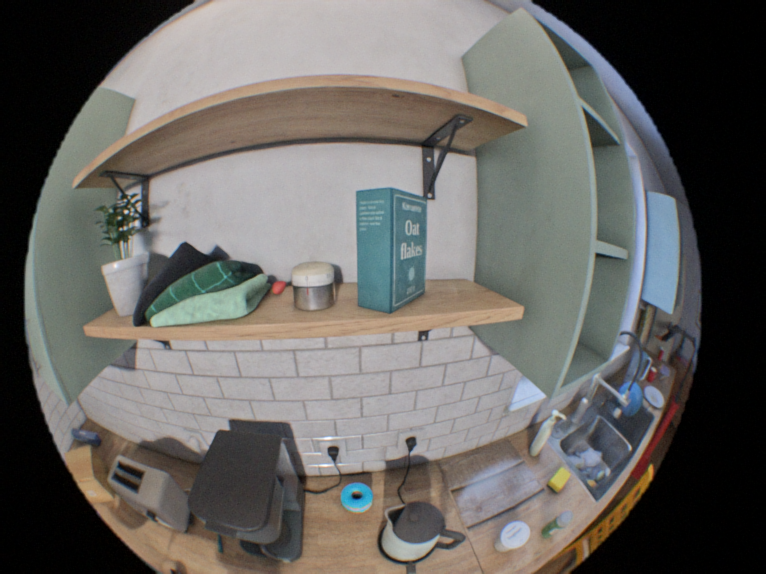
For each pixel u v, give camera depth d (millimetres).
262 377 526
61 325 160
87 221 231
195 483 302
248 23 233
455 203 463
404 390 586
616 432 507
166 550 179
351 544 421
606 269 304
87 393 461
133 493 247
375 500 580
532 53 147
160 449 581
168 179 358
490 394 649
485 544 350
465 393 625
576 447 700
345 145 402
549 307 290
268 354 507
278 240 443
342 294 402
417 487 618
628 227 225
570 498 364
